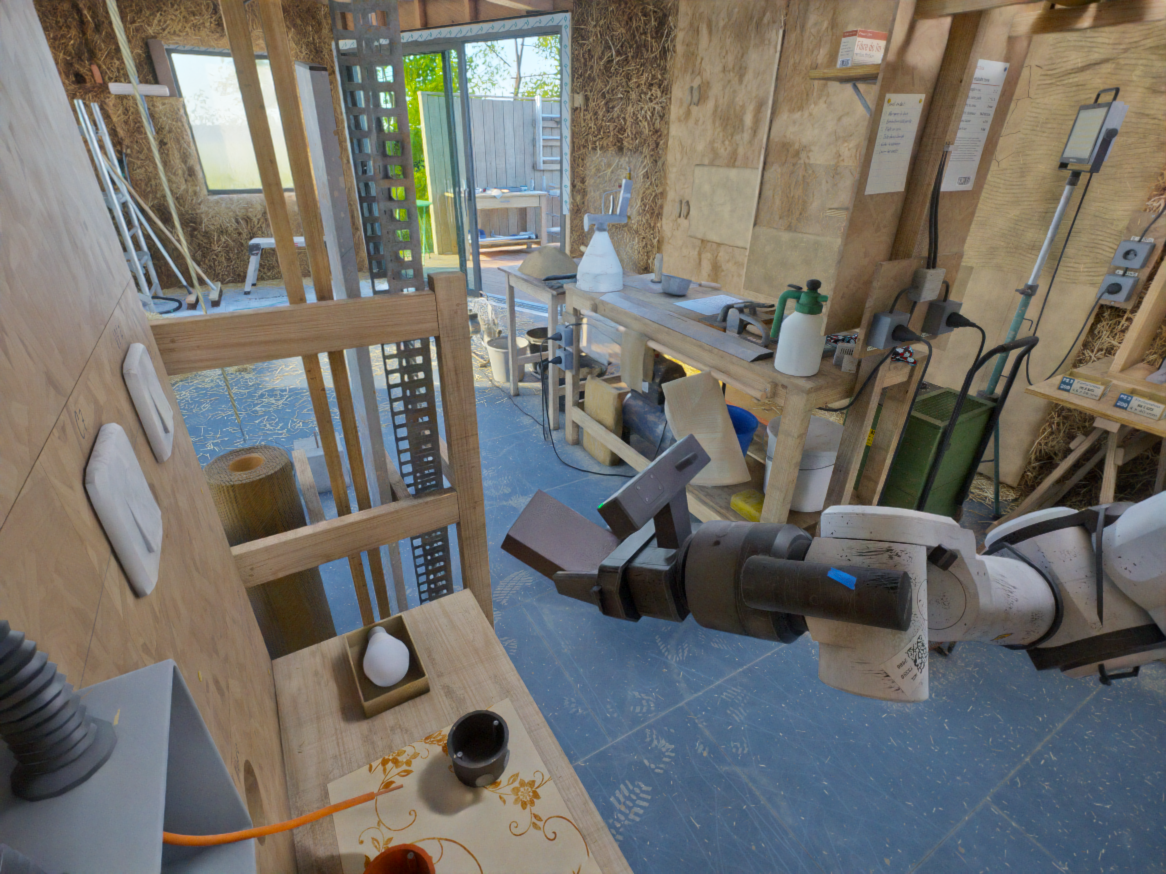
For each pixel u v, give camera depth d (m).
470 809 0.624
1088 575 0.460
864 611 0.323
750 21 3.220
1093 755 1.522
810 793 1.423
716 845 1.315
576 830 0.606
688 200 3.987
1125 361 1.917
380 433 0.842
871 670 0.346
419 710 0.732
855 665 0.352
